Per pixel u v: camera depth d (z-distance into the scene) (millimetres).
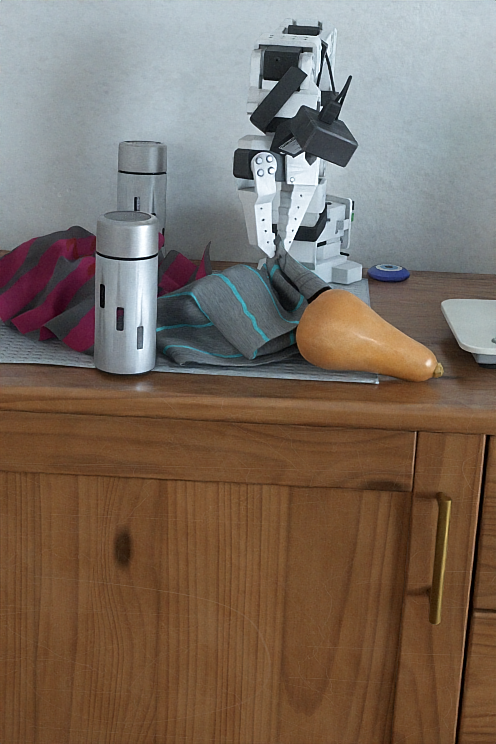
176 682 1258
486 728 1255
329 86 1372
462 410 1152
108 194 1552
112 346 1175
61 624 1243
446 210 1546
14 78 1515
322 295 1200
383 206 1547
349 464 1180
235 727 1270
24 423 1177
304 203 1250
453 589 1213
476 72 1499
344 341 1177
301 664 1248
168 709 1267
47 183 1550
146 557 1220
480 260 1563
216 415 1157
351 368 1200
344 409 1152
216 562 1219
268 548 1214
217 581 1225
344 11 1483
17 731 1278
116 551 1219
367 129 1521
